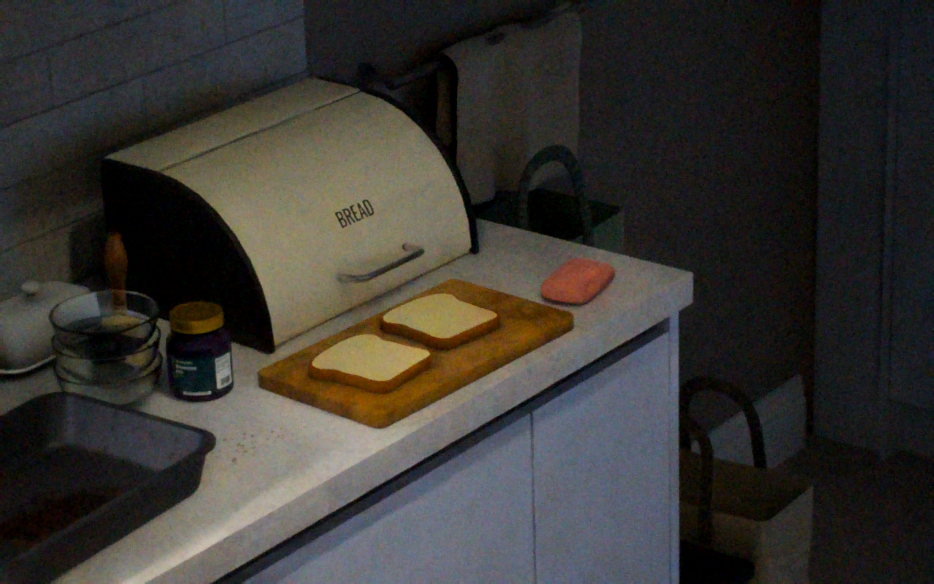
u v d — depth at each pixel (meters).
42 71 3.071
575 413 3.045
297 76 3.434
